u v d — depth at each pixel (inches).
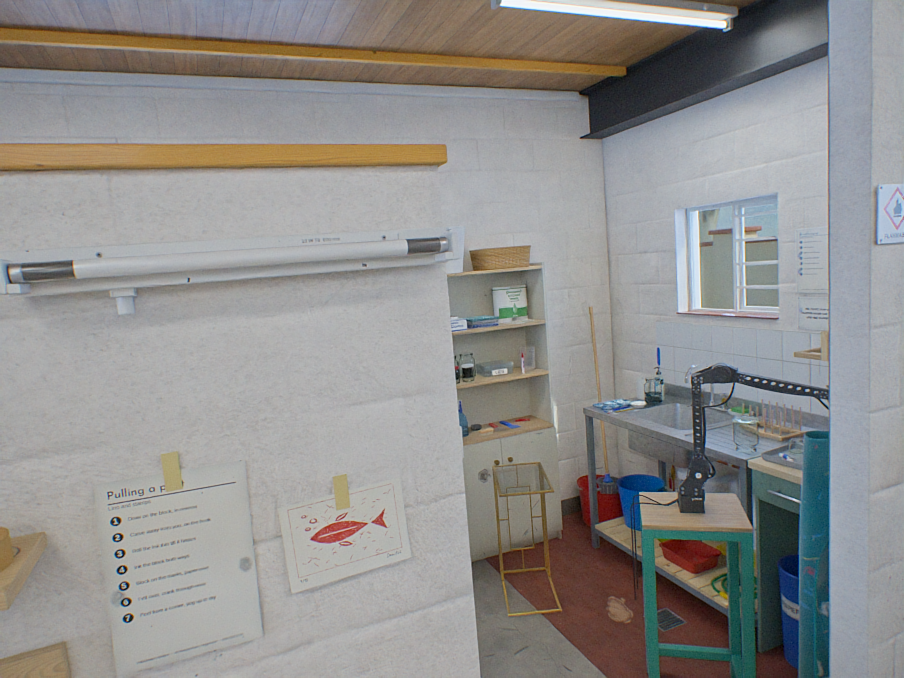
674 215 142.17
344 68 124.62
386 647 42.43
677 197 140.35
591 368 167.49
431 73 132.45
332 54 113.20
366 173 39.10
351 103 135.65
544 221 157.73
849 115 53.88
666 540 129.67
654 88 136.91
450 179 146.45
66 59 107.89
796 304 115.55
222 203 35.83
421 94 139.94
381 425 40.90
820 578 63.72
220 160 35.02
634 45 125.18
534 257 157.38
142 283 32.84
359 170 38.93
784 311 118.18
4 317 32.25
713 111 127.80
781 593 102.09
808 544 67.94
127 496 35.00
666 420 141.28
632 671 103.49
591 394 168.32
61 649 33.65
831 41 54.53
